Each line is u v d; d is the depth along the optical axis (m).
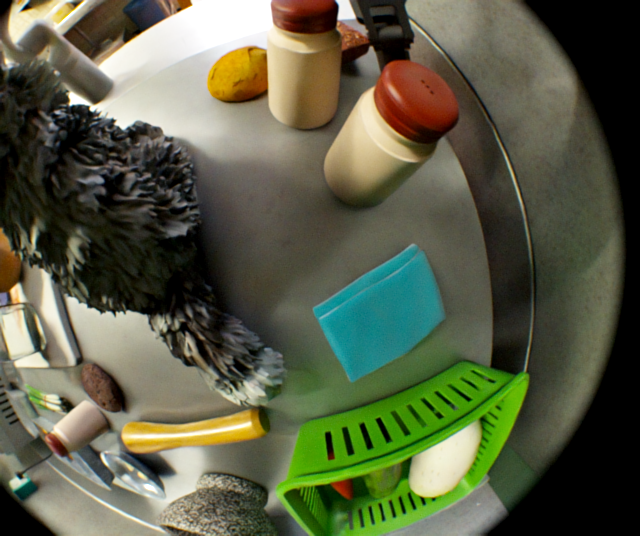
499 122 0.112
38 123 0.054
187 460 0.184
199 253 0.170
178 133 0.181
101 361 0.195
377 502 0.131
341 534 0.094
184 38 0.337
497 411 0.088
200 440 0.148
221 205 0.176
